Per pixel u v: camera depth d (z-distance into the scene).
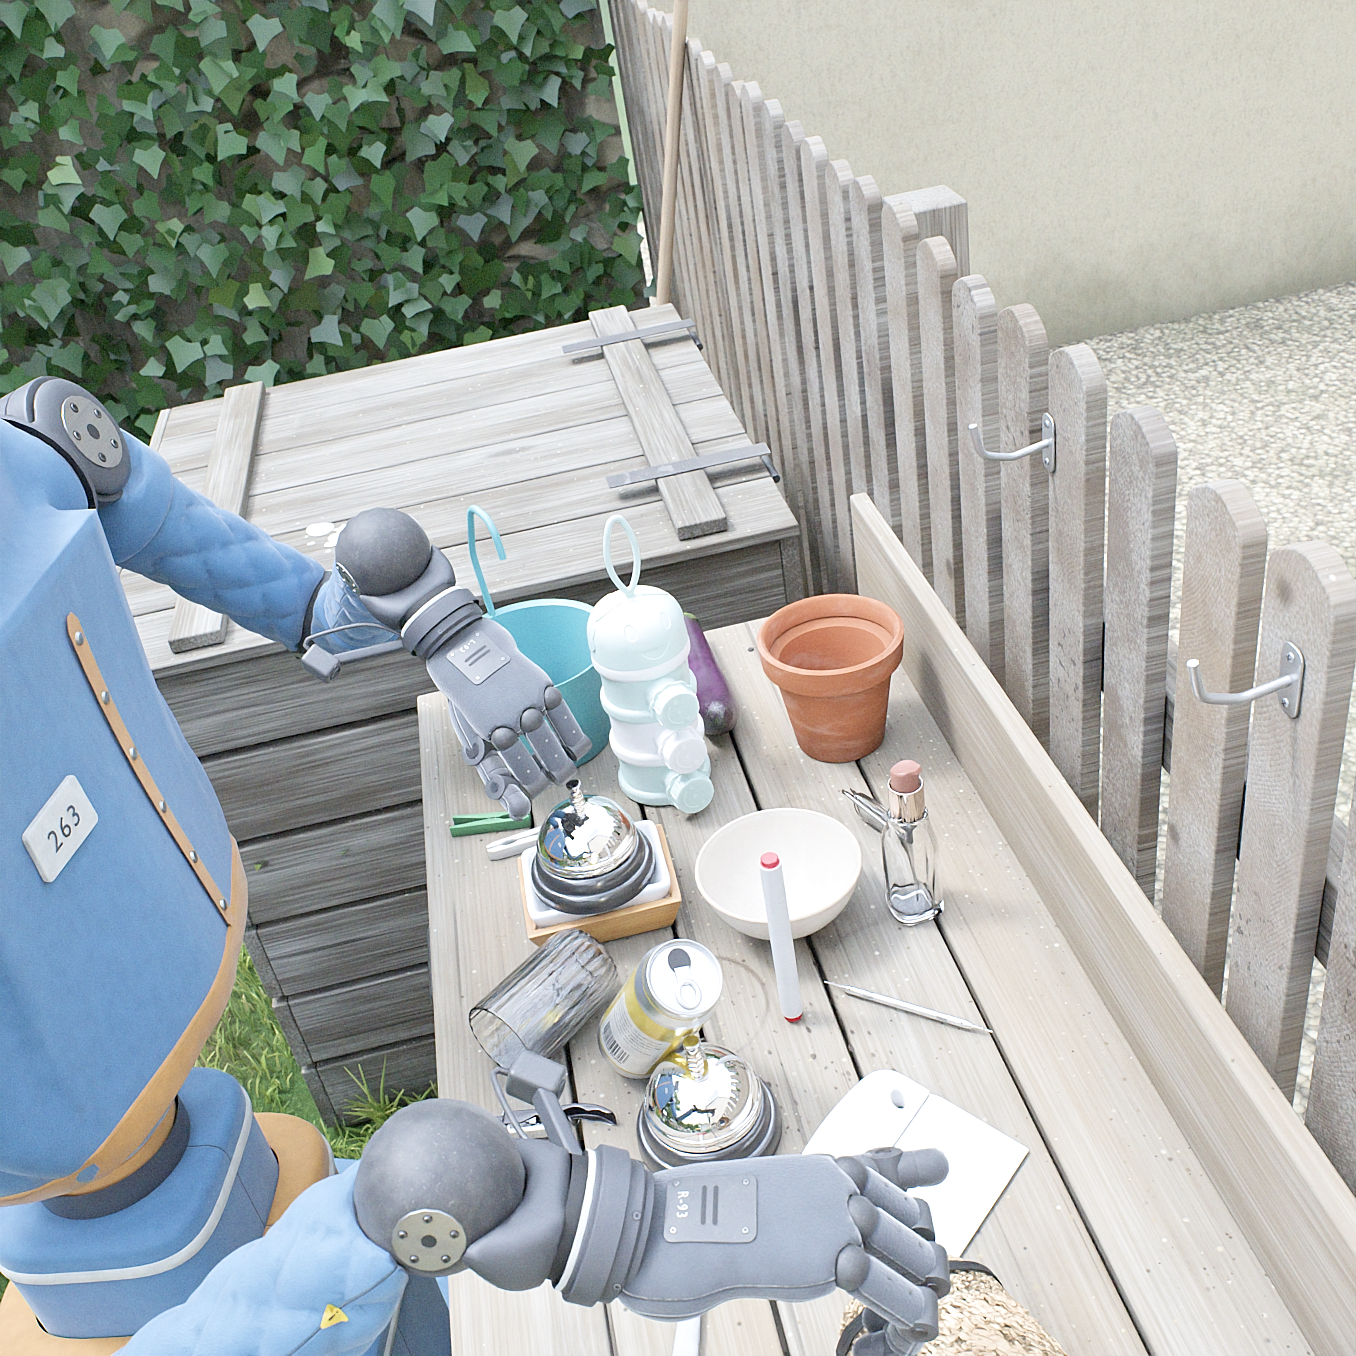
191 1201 1.137
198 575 1.206
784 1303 0.856
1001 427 1.280
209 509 1.211
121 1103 0.959
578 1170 0.606
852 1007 1.041
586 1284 0.587
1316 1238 0.745
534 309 3.590
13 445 1.005
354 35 3.073
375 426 2.069
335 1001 1.918
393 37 3.303
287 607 1.278
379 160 3.272
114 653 1.024
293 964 1.870
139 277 3.347
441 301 3.495
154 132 3.144
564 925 1.105
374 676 1.662
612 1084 1.014
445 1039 1.074
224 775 1.696
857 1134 0.915
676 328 2.157
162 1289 1.139
